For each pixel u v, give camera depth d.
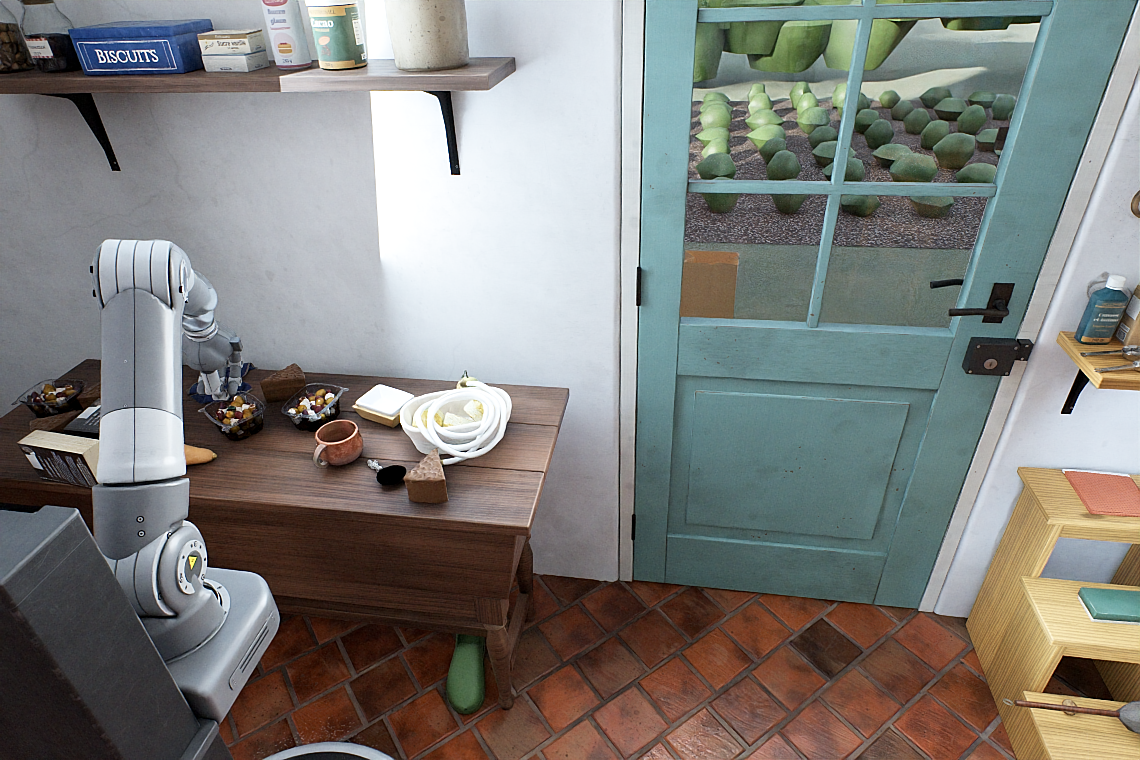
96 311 1.966
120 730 0.752
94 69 1.383
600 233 1.598
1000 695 1.810
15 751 0.785
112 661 0.735
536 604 2.162
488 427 1.475
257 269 1.802
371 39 1.448
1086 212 1.415
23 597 0.629
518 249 1.653
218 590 0.999
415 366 1.890
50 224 1.830
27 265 1.916
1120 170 1.356
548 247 1.638
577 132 1.483
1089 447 1.695
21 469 1.539
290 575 1.674
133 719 0.769
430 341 1.838
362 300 1.802
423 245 1.688
